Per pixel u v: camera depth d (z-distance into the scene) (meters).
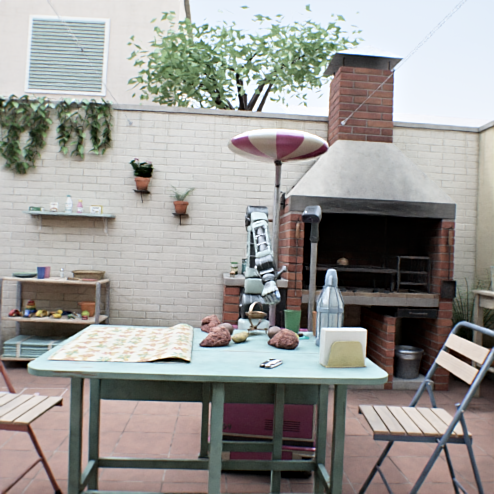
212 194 4.483
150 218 4.441
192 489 2.106
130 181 4.431
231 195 4.495
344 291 3.864
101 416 2.964
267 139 2.481
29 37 7.510
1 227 4.345
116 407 3.147
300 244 3.779
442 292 3.832
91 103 4.391
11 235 4.351
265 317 2.348
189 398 2.126
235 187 4.498
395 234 4.510
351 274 4.478
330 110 4.465
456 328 2.032
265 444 2.083
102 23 7.574
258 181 4.514
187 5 8.530
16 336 4.303
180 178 4.463
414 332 4.308
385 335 3.874
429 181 3.968
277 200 2.923
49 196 4.378
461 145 4.657
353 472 2.338
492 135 4.432
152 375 1.343
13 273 4.135
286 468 2.056
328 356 1.502
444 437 1.662
